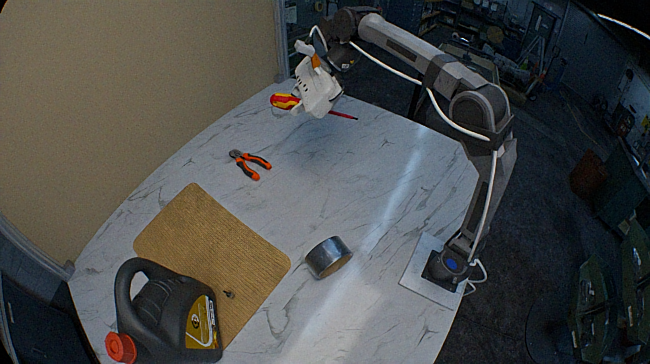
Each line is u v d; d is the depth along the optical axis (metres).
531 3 3.744
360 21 0.329
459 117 0.253
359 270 0.504
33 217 0.231
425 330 0.405
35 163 0.228
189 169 0.688
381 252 0.533
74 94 0.305
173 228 0.543
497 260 1.259
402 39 0.289
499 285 1.142
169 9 0.447
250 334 0.397
